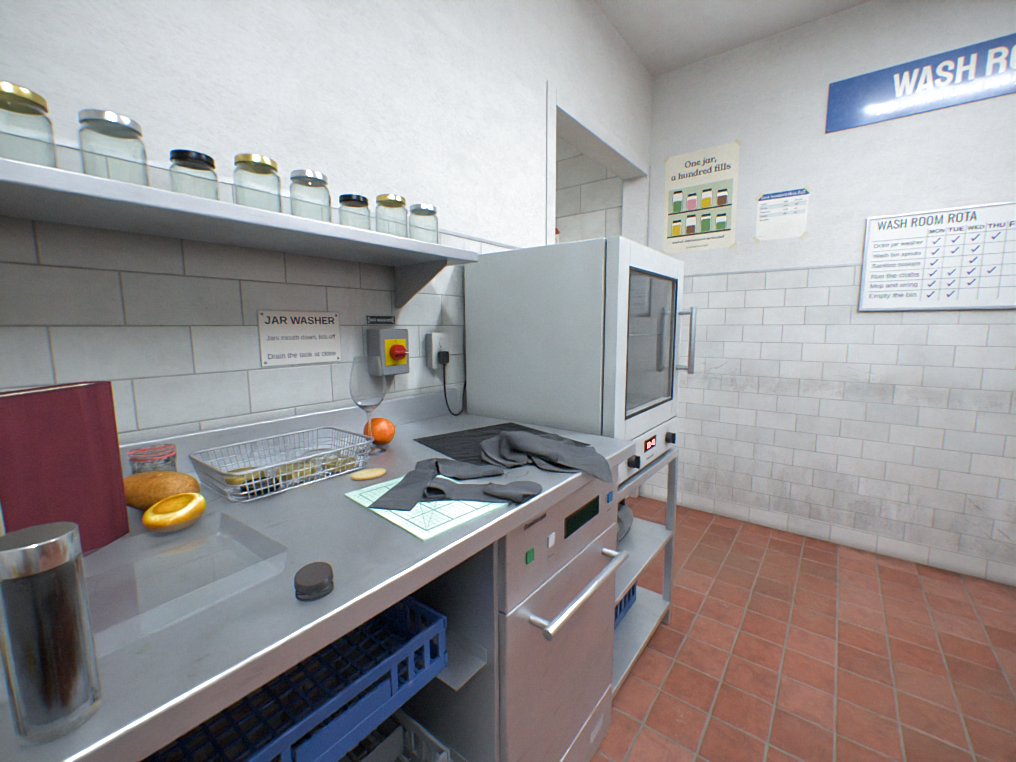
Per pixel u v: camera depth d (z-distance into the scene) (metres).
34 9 0.682
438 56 1.337
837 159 2.194
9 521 0.471
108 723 0.322
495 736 0.807
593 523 1.035
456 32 1.388
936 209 1.986
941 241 1.989
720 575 2.066
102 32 0.745
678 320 1.559
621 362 1.178
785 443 2.461
